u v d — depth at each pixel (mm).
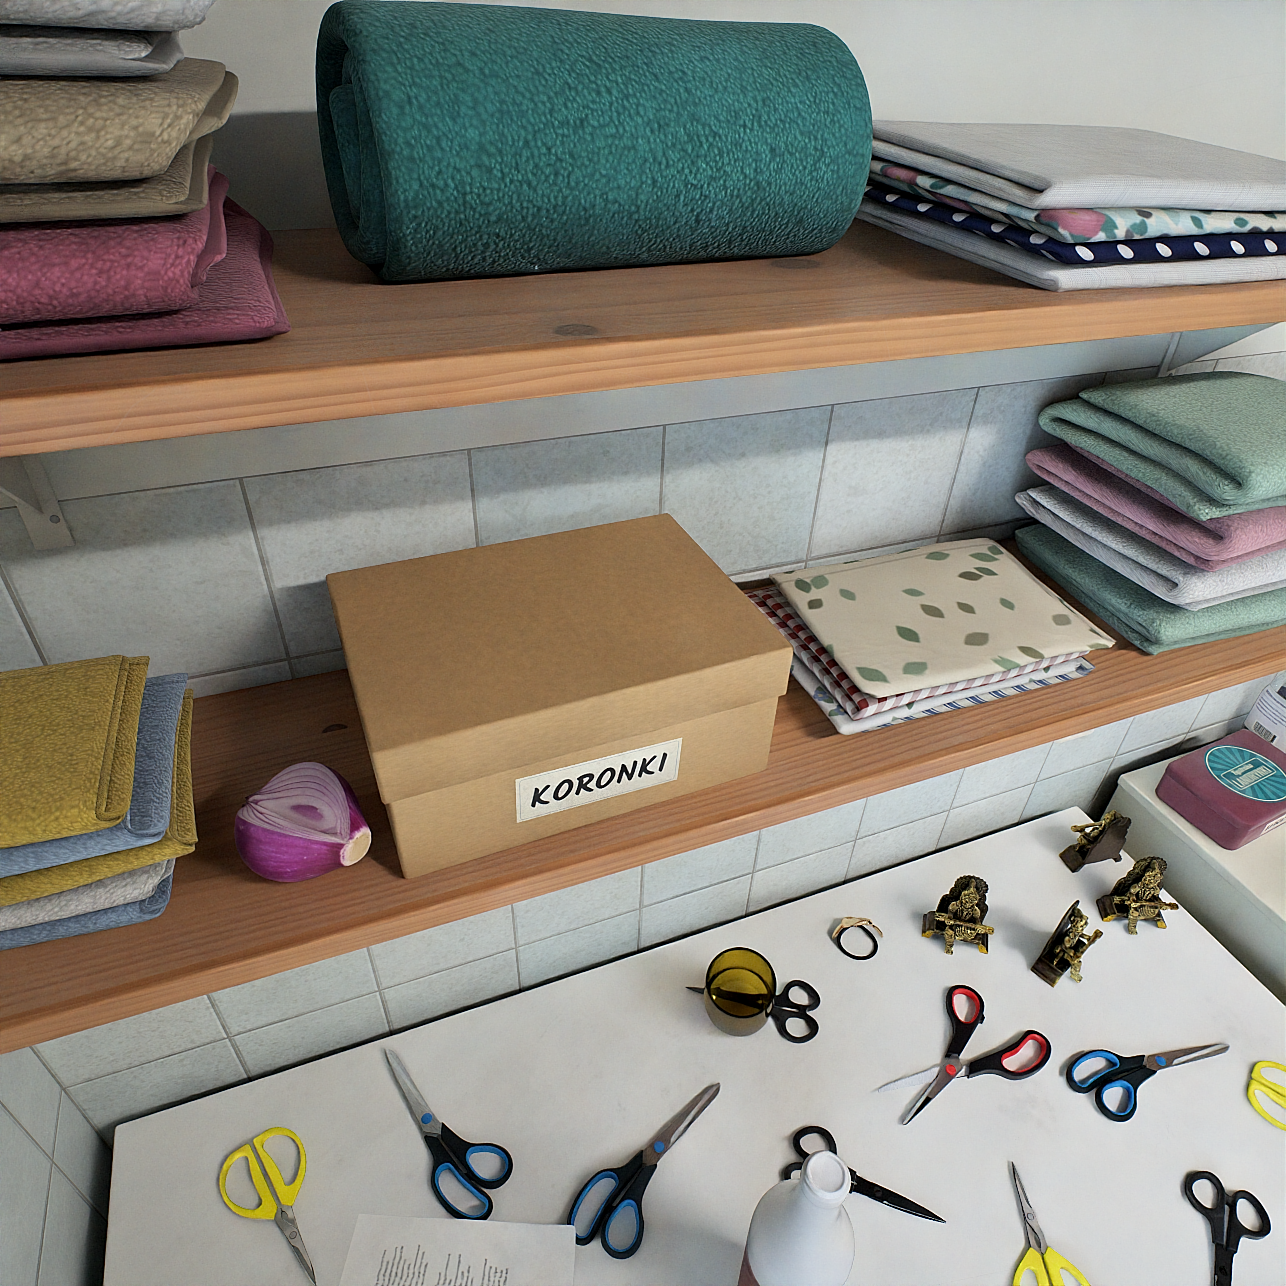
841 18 544
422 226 369
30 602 561
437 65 347
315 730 620
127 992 453
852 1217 824
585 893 972
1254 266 475
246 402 308
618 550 626
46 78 268
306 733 617
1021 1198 837
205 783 574
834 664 655
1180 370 852
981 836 1261
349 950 497
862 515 800
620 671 513
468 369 331
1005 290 445
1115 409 720
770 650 535
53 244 285
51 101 261
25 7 246
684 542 639
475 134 356
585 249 414
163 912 493
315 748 605
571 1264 780
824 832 1090
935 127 531
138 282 293
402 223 366
